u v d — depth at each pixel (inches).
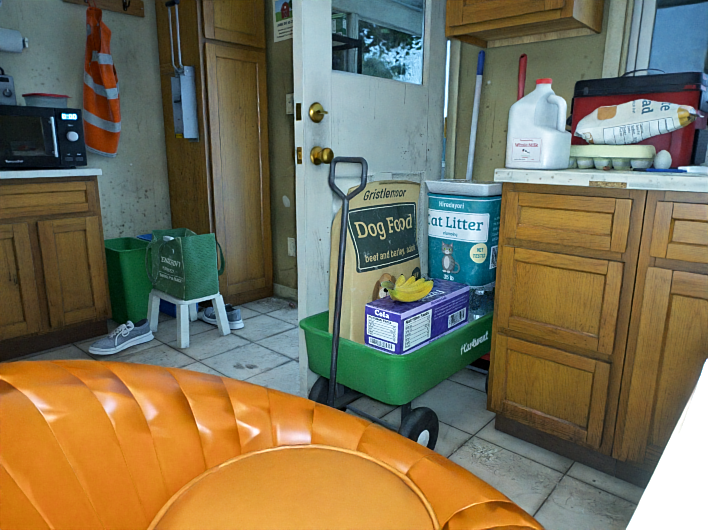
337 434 42.59
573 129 62.80
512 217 58.12
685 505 4.14
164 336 101.13
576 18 62.47
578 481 58.07
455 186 70.95
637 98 57.43
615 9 67.91
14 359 89.83
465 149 86.74
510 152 57.10
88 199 92.06
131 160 113.67
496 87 81.28
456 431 68.08
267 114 118.72
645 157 53.57
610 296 52.34
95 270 94.92
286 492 33.47
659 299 49.34
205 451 39.22
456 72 84.90
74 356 91.30
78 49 102.24
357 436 42.29
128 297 102.09
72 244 91.46
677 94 54.81
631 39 68.54
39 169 88.23
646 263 50.34
